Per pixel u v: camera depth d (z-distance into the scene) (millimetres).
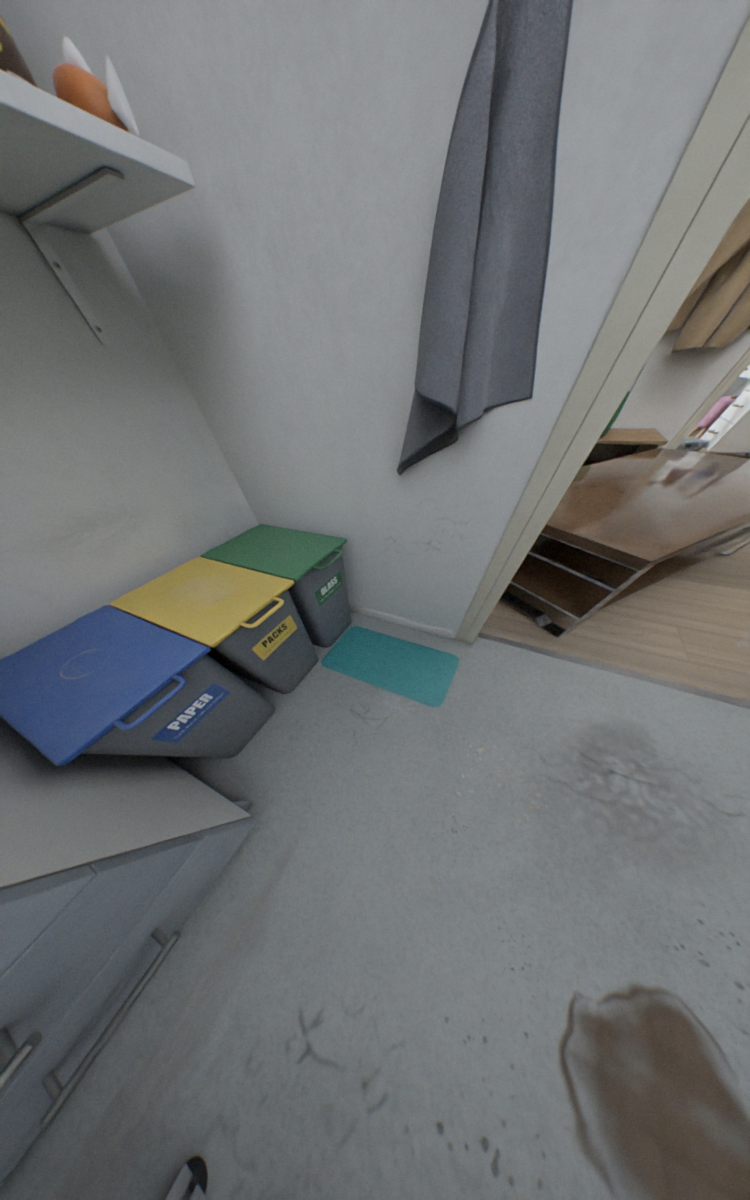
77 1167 339
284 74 250
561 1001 407
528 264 278
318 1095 364
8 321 360
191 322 456
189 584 581
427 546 653
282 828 582
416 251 302
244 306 408
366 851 547
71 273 387
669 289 259
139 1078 380
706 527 695
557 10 187
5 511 420
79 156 257
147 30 260
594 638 923
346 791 627
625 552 630
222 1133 349
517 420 388
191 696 464
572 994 411
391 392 422
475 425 414
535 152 229
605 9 186
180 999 427
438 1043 388
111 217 351
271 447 600
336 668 884
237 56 252
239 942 467
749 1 171
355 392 443
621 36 191
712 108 195
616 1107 348
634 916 465
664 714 718
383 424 466
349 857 541
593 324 295
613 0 184
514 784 619
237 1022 409
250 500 782
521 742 686
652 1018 393
